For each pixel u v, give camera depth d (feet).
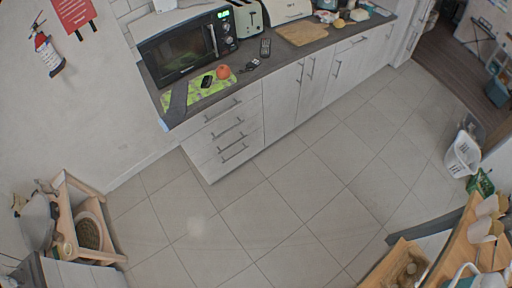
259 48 3.299
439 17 12.576
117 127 4.067
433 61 8.137
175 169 5.483
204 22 2.507
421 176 5.019
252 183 5.226
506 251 1.205
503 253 1.214
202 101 2.705
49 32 1.745
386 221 4.484
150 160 5.489
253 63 2.980
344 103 6.506
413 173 5.094
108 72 3.106
